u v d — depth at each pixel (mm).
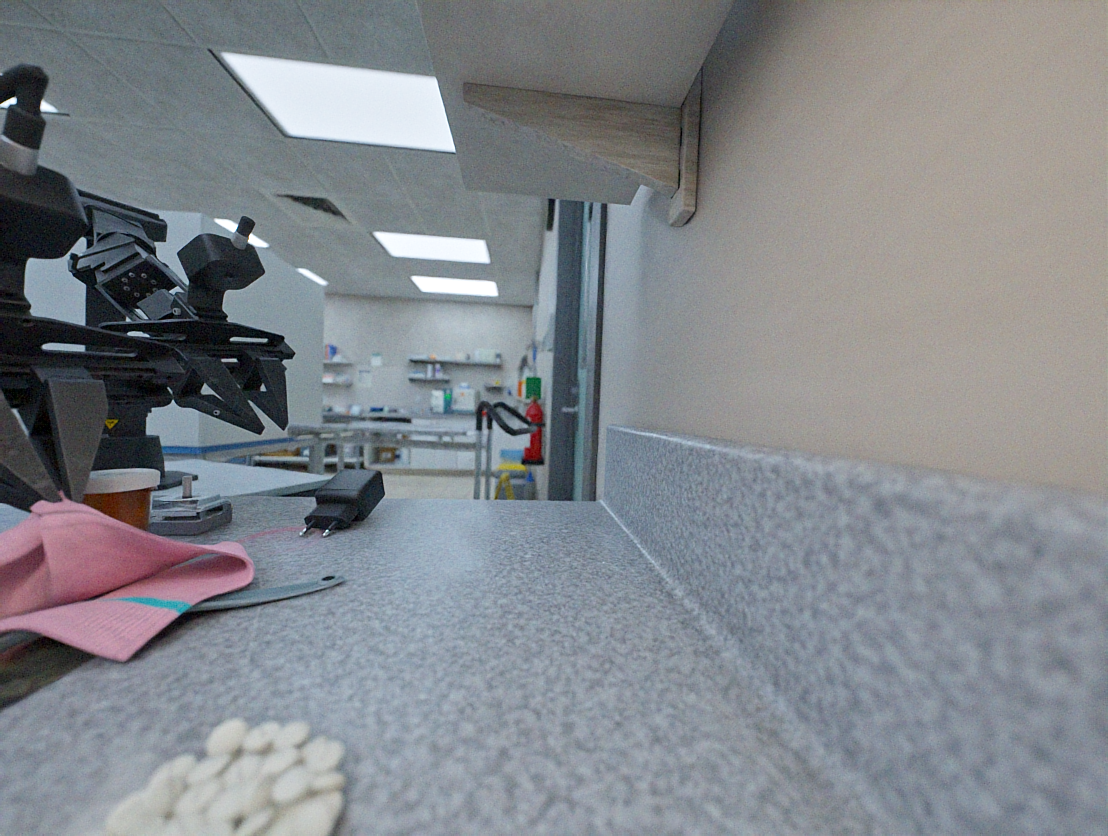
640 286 412
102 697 135
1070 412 84
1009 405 95
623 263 491
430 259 4220
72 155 2603
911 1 123
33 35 1738
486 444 1537
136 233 460
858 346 138
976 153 104
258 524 330
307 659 159
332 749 107
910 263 120
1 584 169
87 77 1957
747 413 206
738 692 149
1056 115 88
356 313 5694
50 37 1744
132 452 580
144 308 354
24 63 159
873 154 135
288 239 3824
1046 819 71
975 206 103
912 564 96
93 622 157
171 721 126
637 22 220
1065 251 86
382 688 144
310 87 1981
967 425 103
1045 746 71
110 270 355
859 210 140
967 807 83
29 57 1853
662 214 351
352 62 1819
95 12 1622
